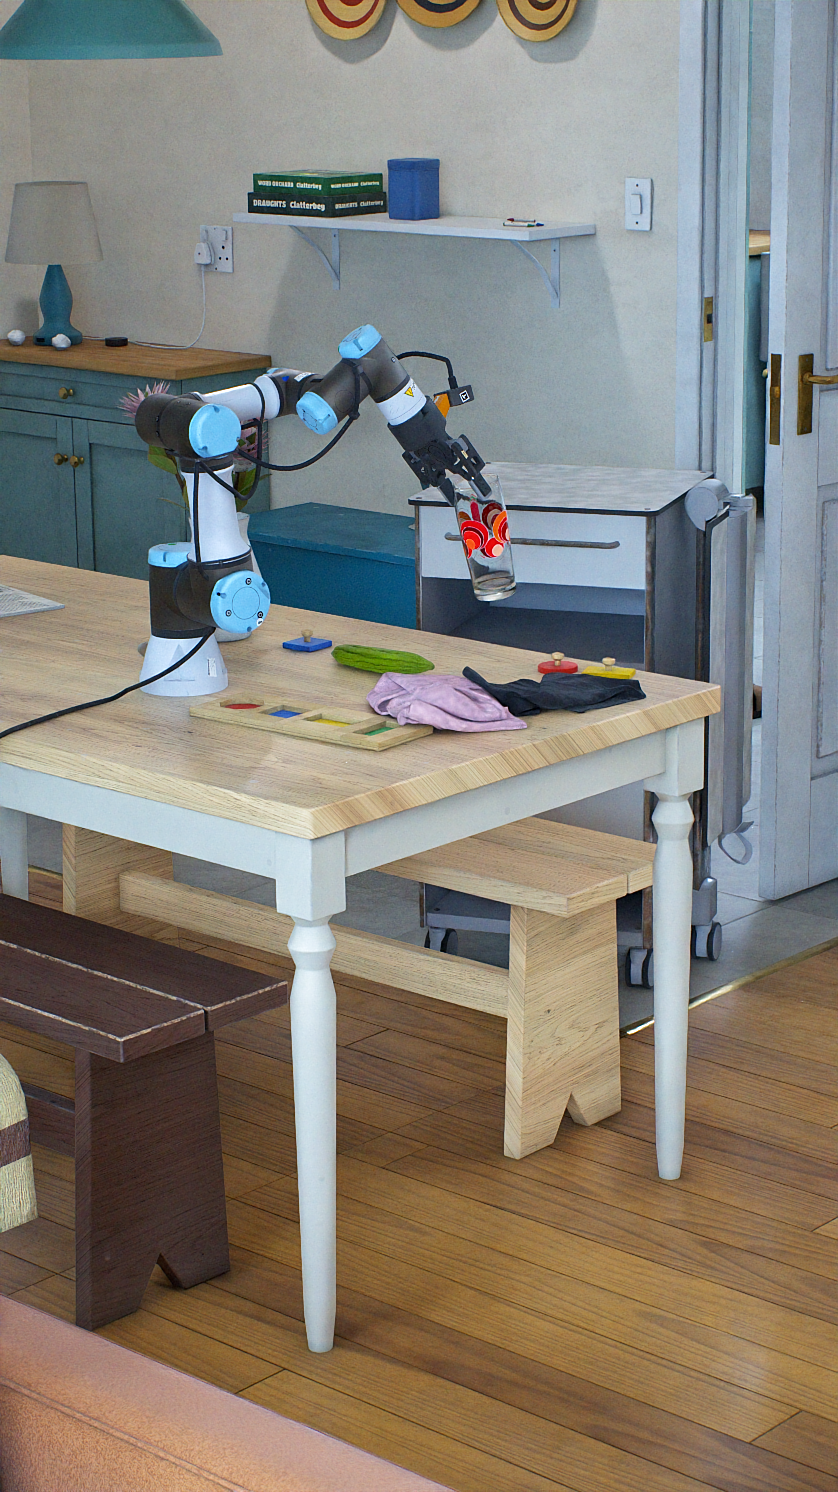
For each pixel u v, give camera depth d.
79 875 5.122
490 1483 3.563
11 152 8.029
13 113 8.013
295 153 7.418
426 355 4.302
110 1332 3.972
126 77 7.773
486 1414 3.734
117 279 7.948
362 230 7.317
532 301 6.996
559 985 4.540
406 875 4.542
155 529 7.559
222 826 3.836
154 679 4.187
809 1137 4.607
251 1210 4.359
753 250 9.572
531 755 3.974
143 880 5.153
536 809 4.066
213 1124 4.082
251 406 4.223
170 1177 4.037
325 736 3.985
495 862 4.504
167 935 5.312
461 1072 4.897
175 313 7.823
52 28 4.128
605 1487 3.551
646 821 5.167
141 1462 2.440
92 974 4.018
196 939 5.591
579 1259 4.180
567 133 6.829
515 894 4.401
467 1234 4.267
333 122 7.311
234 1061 4.959
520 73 6.887
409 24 7.085
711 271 6.665
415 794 3.808
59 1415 2.512
